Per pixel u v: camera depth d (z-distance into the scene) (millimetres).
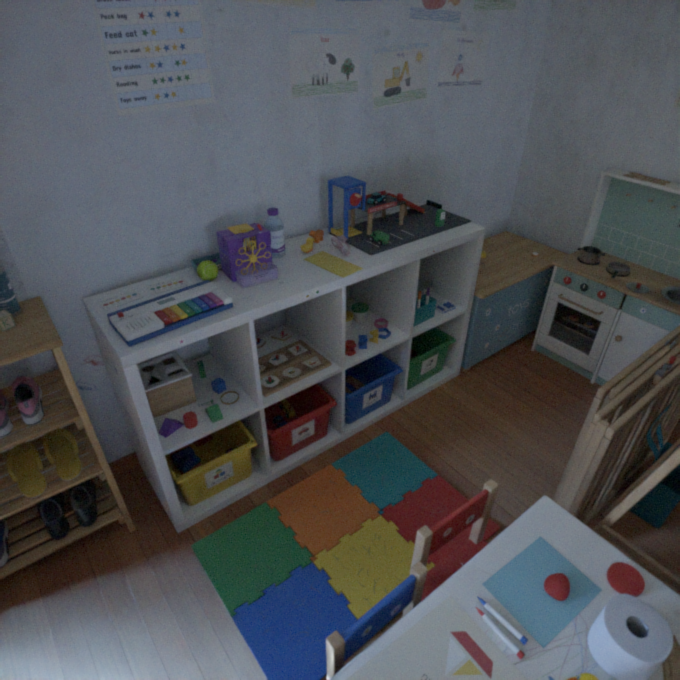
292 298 1497
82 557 1595
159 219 1535
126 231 1488
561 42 2192
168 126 1420
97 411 1715
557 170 2433
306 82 1621
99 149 1336
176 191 1527
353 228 1910
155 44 1297
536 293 2480
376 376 2224
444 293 2233
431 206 2136
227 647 1369
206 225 1644
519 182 2630
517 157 2543
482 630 937
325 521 1705
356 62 1700
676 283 2097
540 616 957
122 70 1278
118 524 1701
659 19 1861
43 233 1347
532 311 2548
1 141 1189
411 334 1986
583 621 949
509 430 2084
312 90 1648
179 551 1618
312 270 1636
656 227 2128
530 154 2520
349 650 967
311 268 1649
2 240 1292
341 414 1946
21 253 1335
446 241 1840
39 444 1572
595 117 2195
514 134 2438
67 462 1493
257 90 1533
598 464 1321
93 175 1358
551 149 2419
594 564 1050
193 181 1545
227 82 1465
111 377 1597
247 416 1782
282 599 1476
